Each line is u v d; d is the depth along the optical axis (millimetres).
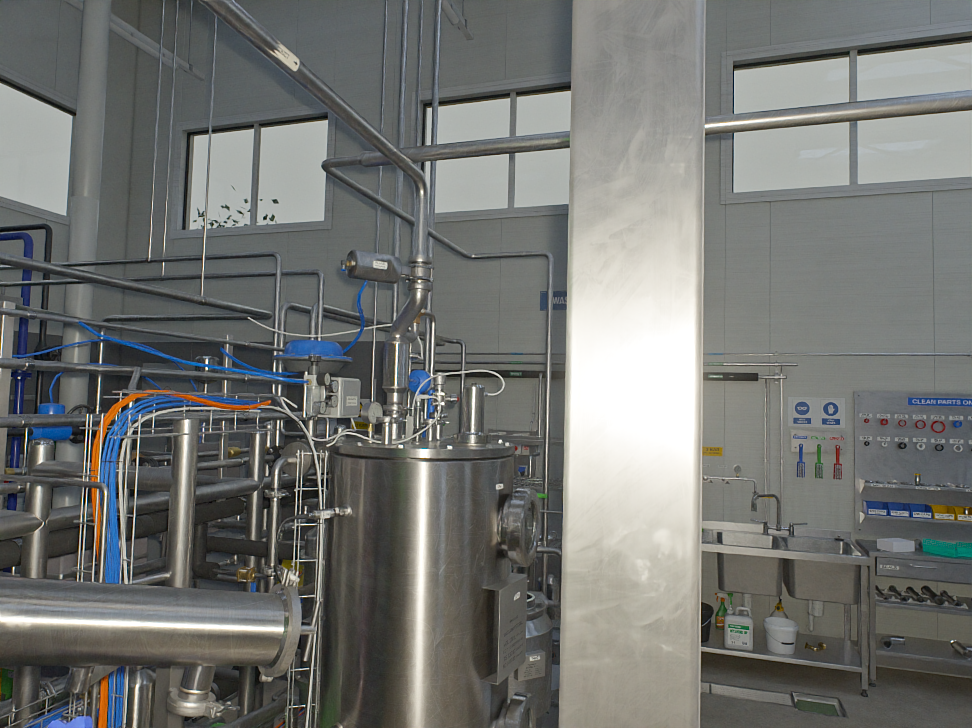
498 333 6016
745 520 5286
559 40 6009
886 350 5056
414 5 6487
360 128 1692
